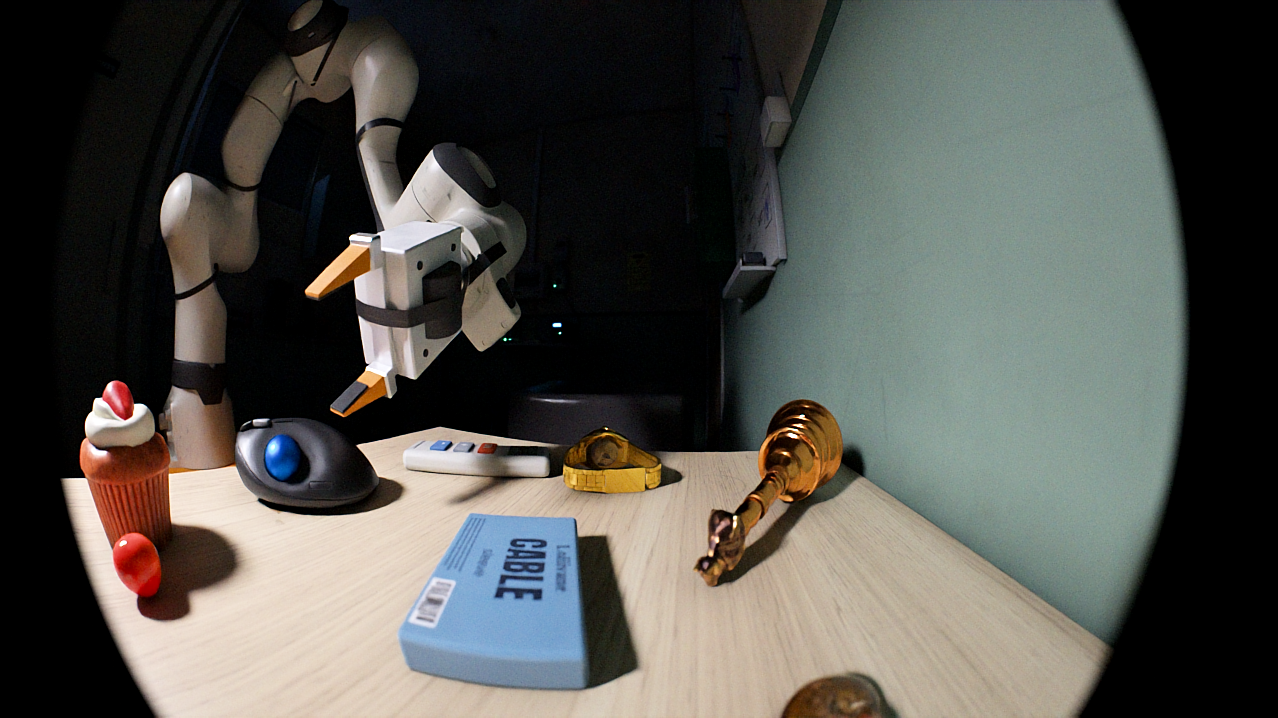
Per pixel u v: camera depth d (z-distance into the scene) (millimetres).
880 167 217
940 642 53
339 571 107
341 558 117
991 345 104
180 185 139
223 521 81
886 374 229
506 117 2916
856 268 285
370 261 182
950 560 93
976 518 96
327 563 108
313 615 71
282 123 314
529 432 1214
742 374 1004
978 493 100
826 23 247
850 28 206
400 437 382
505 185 3156
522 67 2296
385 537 153
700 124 2290
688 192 1118
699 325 2662
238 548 74
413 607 87
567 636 89
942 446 144
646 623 117
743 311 987
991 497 88
